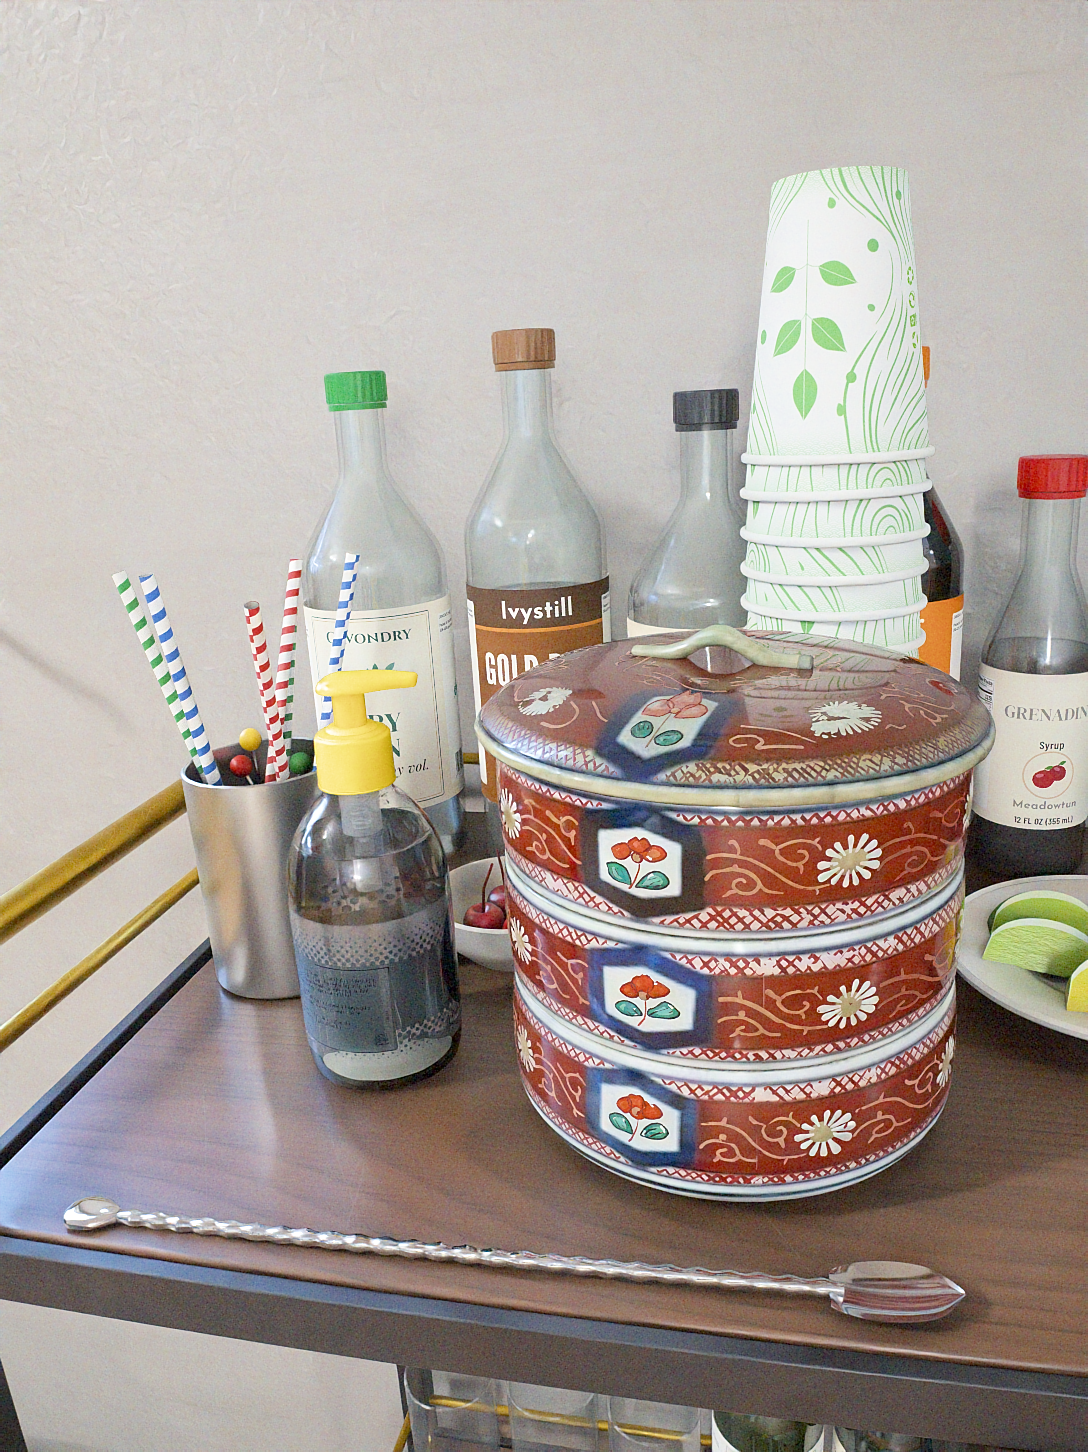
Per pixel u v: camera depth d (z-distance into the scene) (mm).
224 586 735
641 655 381
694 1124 332
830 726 308
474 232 632
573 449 657
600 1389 312
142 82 646
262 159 645
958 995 464
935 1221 339
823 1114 329
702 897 309
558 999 351
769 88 576
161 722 778
